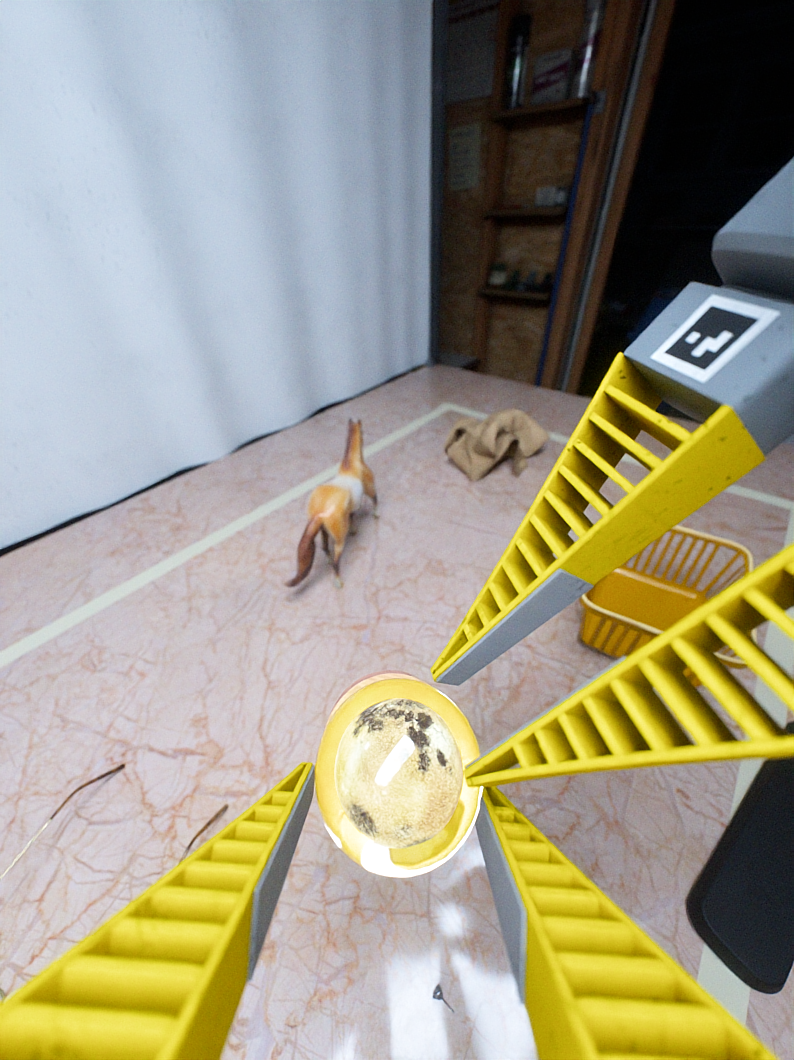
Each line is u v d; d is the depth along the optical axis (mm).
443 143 869
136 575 553
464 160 1695
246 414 826
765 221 88
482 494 662
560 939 81
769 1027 236
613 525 105
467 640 138
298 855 308
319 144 716
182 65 542
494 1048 235
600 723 90
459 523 607
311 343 877
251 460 786
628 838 307
